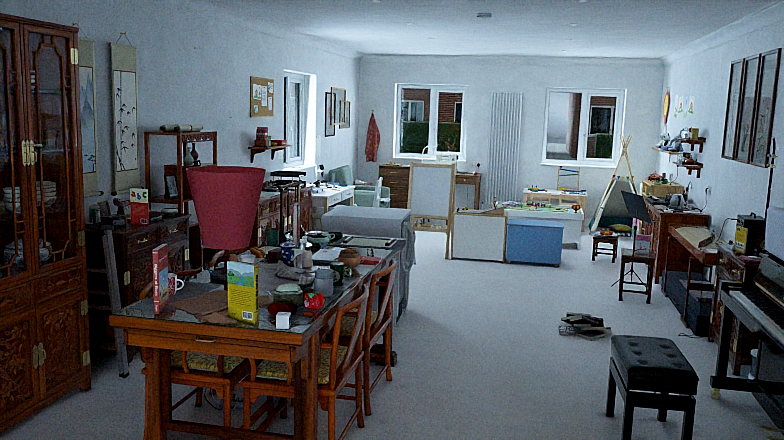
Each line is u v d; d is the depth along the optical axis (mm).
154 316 2956
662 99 10465
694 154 8073
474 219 8095
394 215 5658
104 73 4796
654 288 7133
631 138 10177
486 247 8114
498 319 5890
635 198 6966
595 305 6421
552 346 5246
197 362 3422
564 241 9056
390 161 11474
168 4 5517
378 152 11567
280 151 8146
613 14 6056
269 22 7319
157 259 2938
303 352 2939
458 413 4028
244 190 3445
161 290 2997
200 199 3446
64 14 4361
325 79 9657
